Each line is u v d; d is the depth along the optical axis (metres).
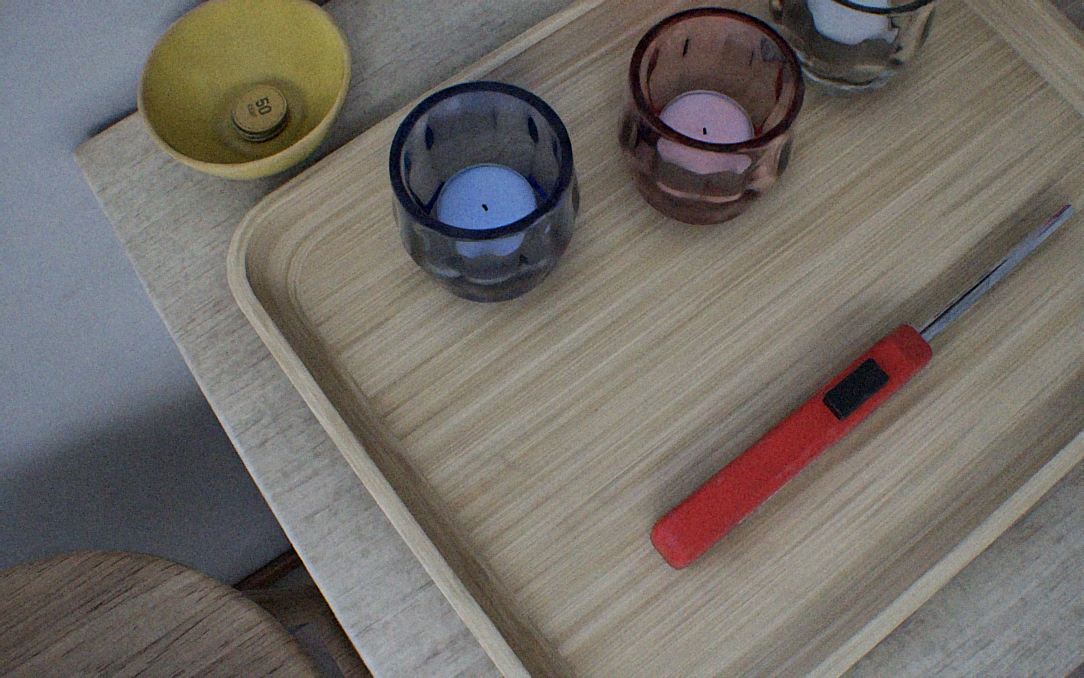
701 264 0.435
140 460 0.786
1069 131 0.456
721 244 0.438
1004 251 0.436
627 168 0.451
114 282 0.591
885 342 0.397
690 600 0.389
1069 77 0.461
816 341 0.423
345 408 0.409
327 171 0.432
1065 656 0.383
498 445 0.410
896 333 0.402
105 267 0.575
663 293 0.431
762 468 0.381
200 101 0.453
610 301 0.430
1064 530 0.399
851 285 0.431
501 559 0.396
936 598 0.391
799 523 0.398
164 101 0.439
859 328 0.425
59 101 0.456
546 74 0.464
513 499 0.403
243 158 0.448
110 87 0.469
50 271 0.548
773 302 0.429
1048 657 0.383
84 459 0.732
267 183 0.456
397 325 0.428
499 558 0.396
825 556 0.394
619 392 0.417
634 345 0.423
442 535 0.394
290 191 0.429
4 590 0.567
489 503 0.403
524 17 0.483
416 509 0.393
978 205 0.443
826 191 0.446
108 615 0.563
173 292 0.439
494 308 0.430
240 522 1.013
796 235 0.439
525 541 0.398
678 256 0.436
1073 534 0.398
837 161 0.451
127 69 0.467
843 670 0.363
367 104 0.468
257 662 0.553
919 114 0.459
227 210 0.452
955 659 0.384
